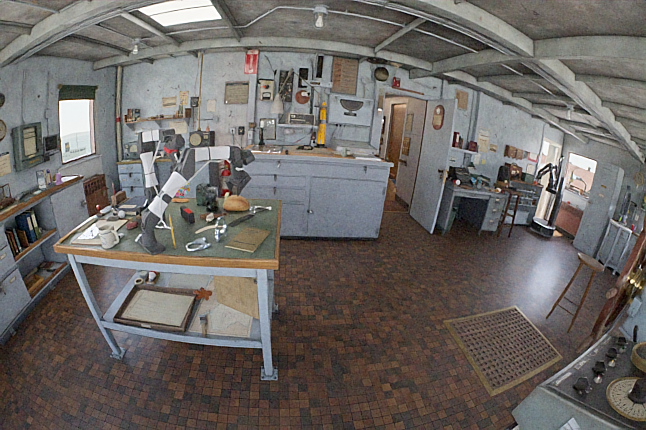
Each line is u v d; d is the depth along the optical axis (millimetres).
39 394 630
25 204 1129
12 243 1043
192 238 1044
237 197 1367
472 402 1111
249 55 2856
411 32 1800
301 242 2962
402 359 1490
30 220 1265
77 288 1617
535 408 297
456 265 2687
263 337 1173
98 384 935
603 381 211
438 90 3381
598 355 302
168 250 928
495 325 1727
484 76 2497
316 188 2753
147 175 1205
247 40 2312
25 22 463
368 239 3145
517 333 1603
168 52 2210
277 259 959
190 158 943
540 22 816
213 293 1543
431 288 2261
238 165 1157
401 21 1605
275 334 1649
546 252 3152
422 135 3713
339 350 1560
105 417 769
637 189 2004
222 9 1482
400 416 1093
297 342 1601
